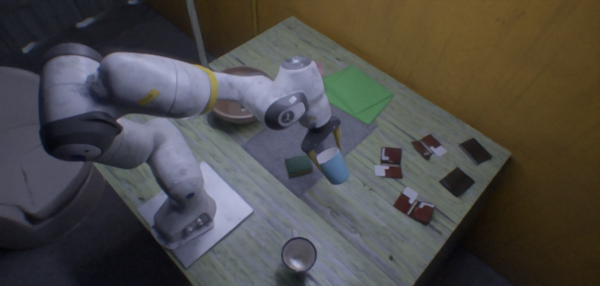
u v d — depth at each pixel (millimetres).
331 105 1492
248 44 1706
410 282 1087
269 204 1222
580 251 1491
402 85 1582
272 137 1384
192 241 1123
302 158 1293
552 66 1136
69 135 536
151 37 3030
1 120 1903
